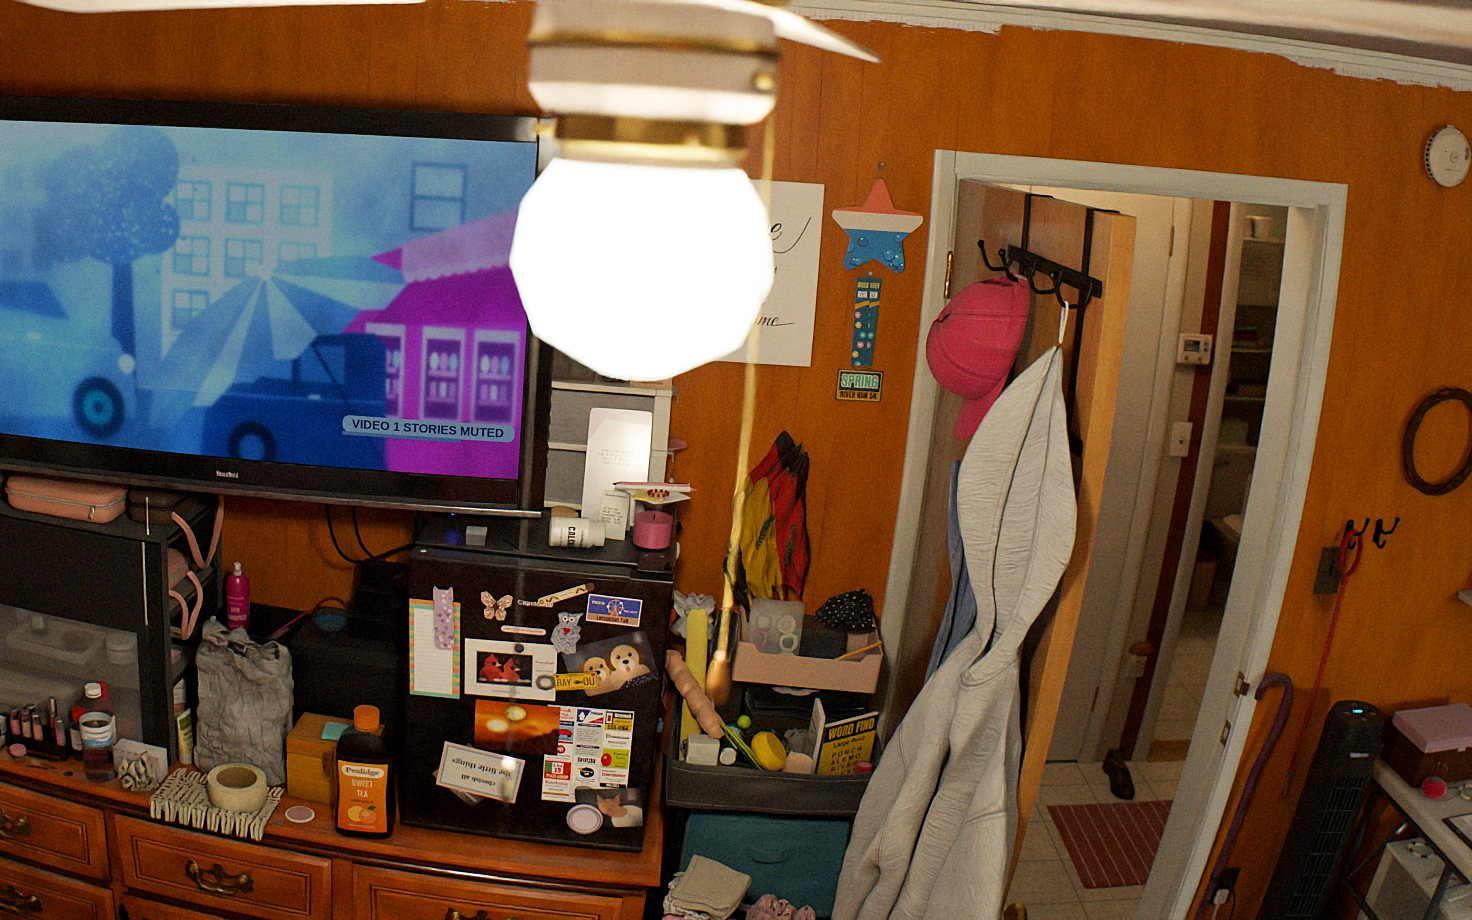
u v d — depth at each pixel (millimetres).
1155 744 3565
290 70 2426
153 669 2128
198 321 2053
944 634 1679
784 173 2286
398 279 2032
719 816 2077
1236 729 2199
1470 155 1990
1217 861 2192
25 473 2225
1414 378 2083
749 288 599
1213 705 2322
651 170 594
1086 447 1390
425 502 2063
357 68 2403
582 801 1943
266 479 2070
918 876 1478
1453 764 1898
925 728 1530
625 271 581
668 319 587
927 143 2235
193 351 2059
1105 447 1386
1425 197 2050
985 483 1496
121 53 2483
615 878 1881
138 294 2054
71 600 2171
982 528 1504
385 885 1969
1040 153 2199
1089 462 1391
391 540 2477
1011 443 1470
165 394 2068
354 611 2286
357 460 2064
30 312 2066
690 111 583
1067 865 2916
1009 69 2196
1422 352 2075
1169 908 2271
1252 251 4762
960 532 1527
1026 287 1636
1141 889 2735
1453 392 2036
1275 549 2168
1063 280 1529
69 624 2383
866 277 2276
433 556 1948
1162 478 3404
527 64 2348
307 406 2059
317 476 2066
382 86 2398
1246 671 2195
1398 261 2073
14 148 2039
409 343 2041
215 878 2027
